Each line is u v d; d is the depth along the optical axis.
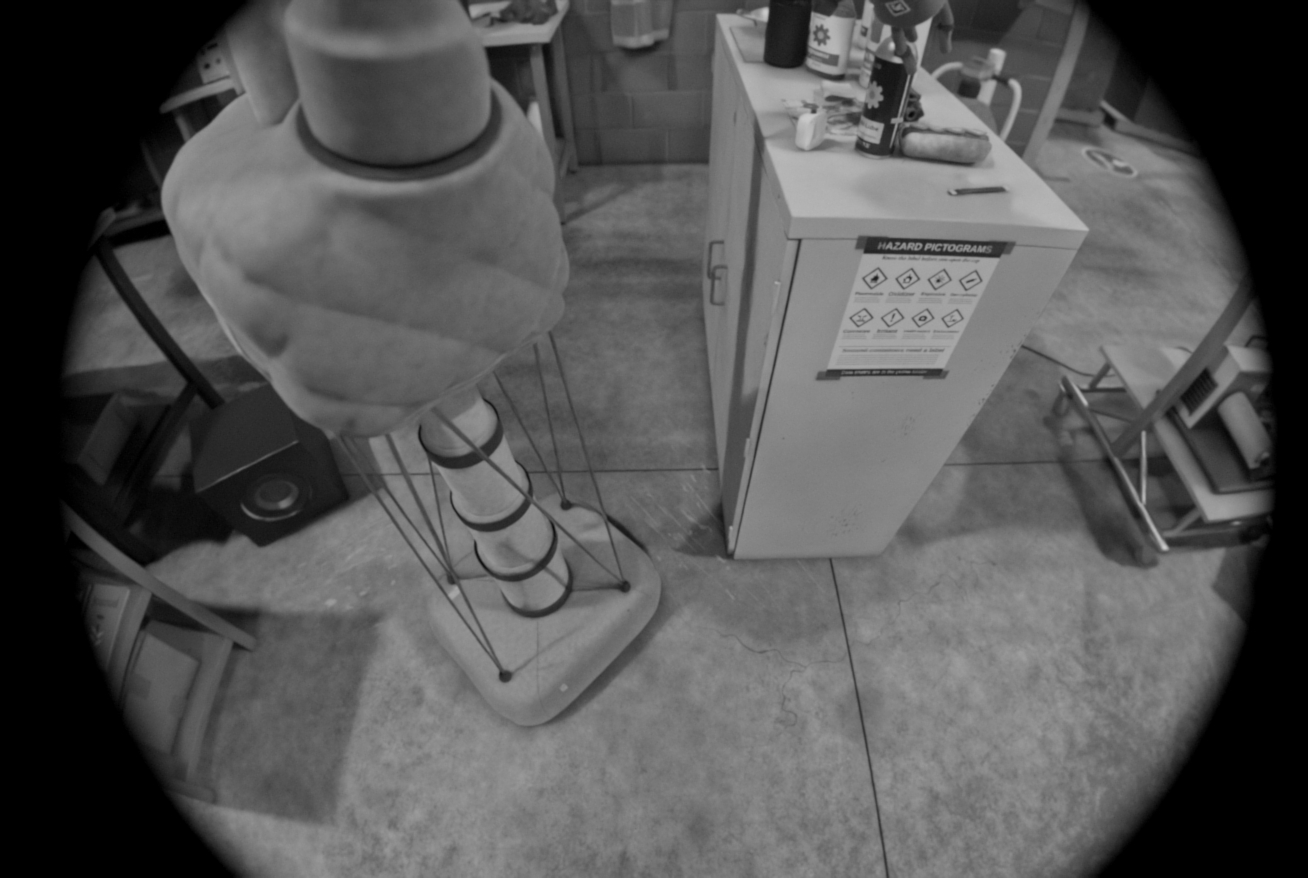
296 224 0.359
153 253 2.741
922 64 2.638
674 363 2.054
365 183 0.366
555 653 1.210
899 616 1.436
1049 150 3.414
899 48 0.557
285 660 1.357
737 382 1.246
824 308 0.825
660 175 3.014
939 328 0.857
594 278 2.397
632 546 1.388
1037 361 2.058
